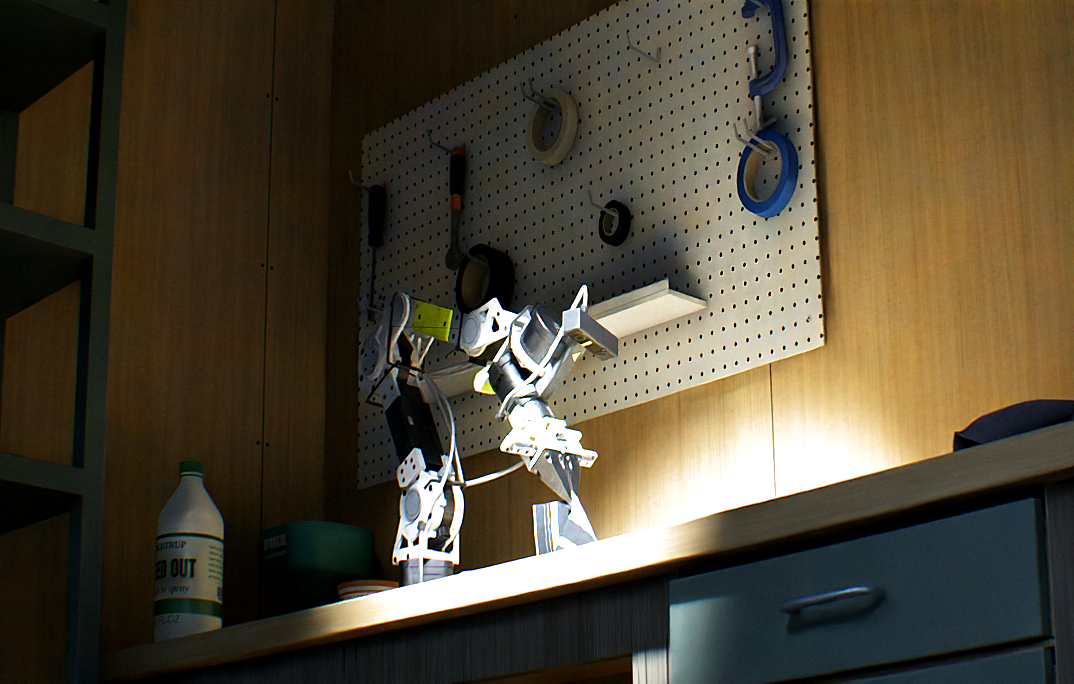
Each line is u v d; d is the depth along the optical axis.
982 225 2.622
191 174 3.568
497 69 3.449
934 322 2.654
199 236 3.554
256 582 3.495
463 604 2.335
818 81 2.898
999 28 2.659
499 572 2.296
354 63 3.845
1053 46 2.584
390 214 3.617
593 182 3.201
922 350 2.661
